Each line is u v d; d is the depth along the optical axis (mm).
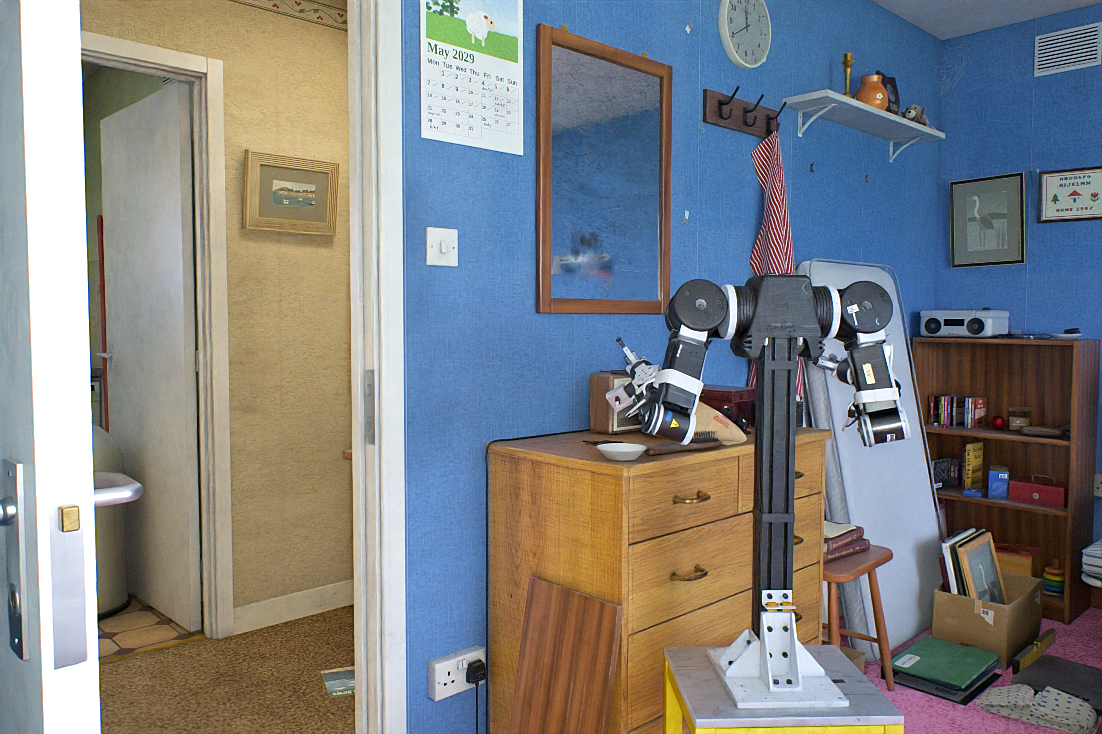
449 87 1904
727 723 1432
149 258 3194
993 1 3263
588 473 1765
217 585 2994
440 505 1944
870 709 1468
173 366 3068
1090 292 3338
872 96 3057
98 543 3198
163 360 3134
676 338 1539
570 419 2225
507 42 2016
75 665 669
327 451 3282
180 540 3084
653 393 1545
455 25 1909
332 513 3308
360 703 1883
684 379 1494
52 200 644
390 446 1827
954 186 3673
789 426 1560
